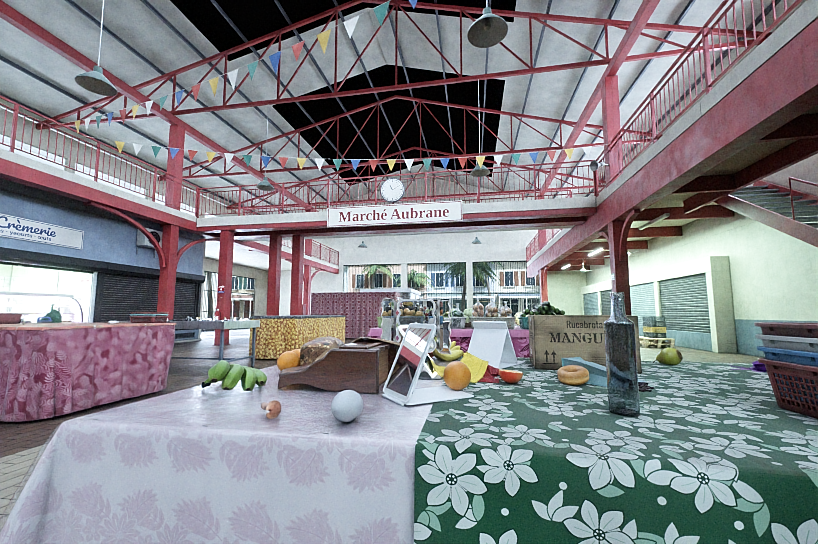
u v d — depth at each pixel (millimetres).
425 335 936
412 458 614
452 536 574
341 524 623
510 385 1110
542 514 558
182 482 688
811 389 781
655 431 684
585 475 555
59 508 730
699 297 10350
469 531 571
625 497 539
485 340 1533
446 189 23755
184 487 686
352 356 1019
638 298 14108
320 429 695
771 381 877
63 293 10046
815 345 766
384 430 689
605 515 541
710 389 1070
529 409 833
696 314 10519
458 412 809
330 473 638
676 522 521
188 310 13045
